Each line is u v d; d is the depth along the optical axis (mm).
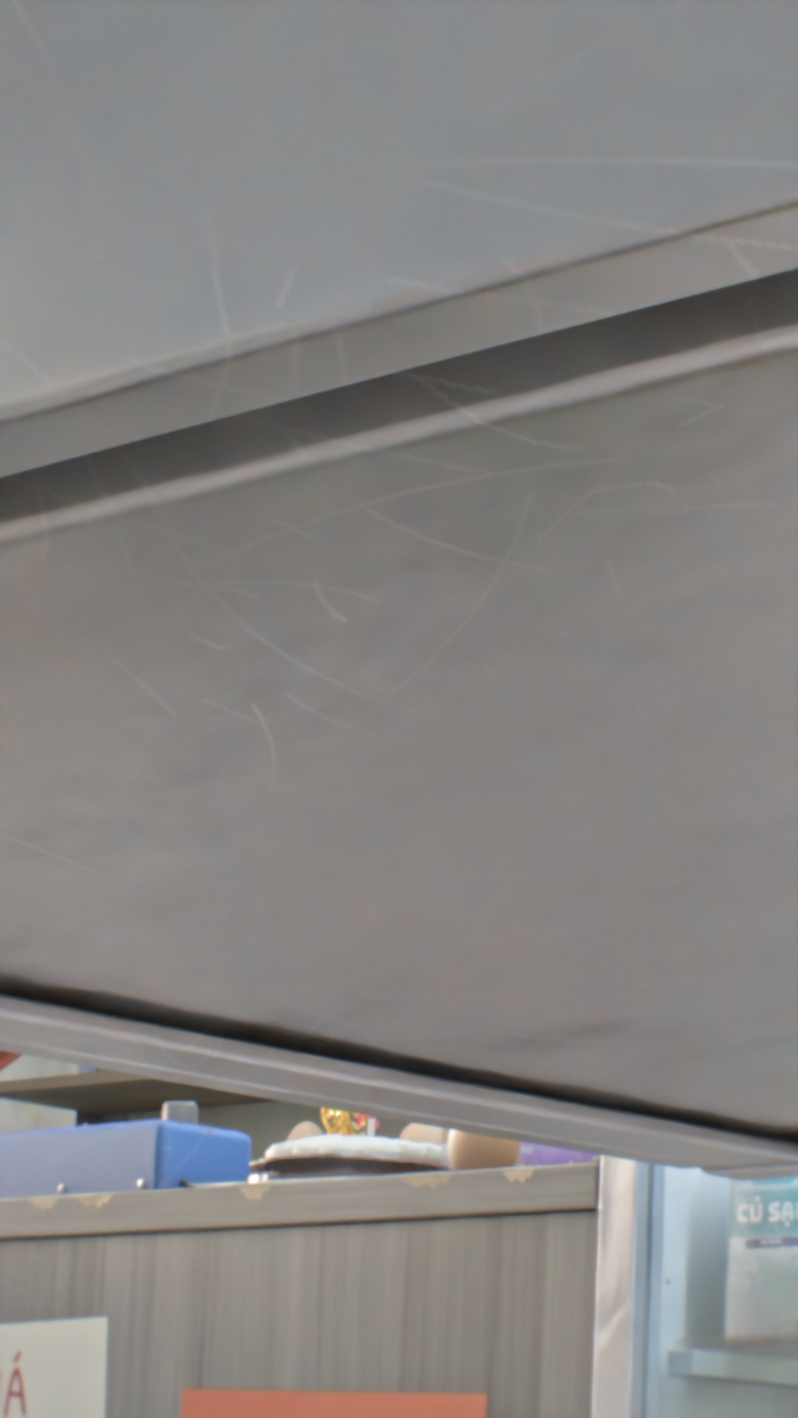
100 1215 2261
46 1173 2401
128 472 362
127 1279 2239
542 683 421
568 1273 2002
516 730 444
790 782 465
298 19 298
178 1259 2212
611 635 399
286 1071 691
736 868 519
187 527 366
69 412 312
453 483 348
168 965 618
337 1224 2128
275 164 297
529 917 561
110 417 313
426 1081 714
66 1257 2280
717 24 267
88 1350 2250
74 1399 2250
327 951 598
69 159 315
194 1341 2189
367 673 420
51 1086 4153
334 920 571
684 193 266
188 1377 2186
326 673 420
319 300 290
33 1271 2299
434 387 335
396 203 286
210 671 422
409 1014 657
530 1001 638
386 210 287
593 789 473
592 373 322
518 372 328
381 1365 2082
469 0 285
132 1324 2228
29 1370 2283
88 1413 2239
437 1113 740
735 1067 705
